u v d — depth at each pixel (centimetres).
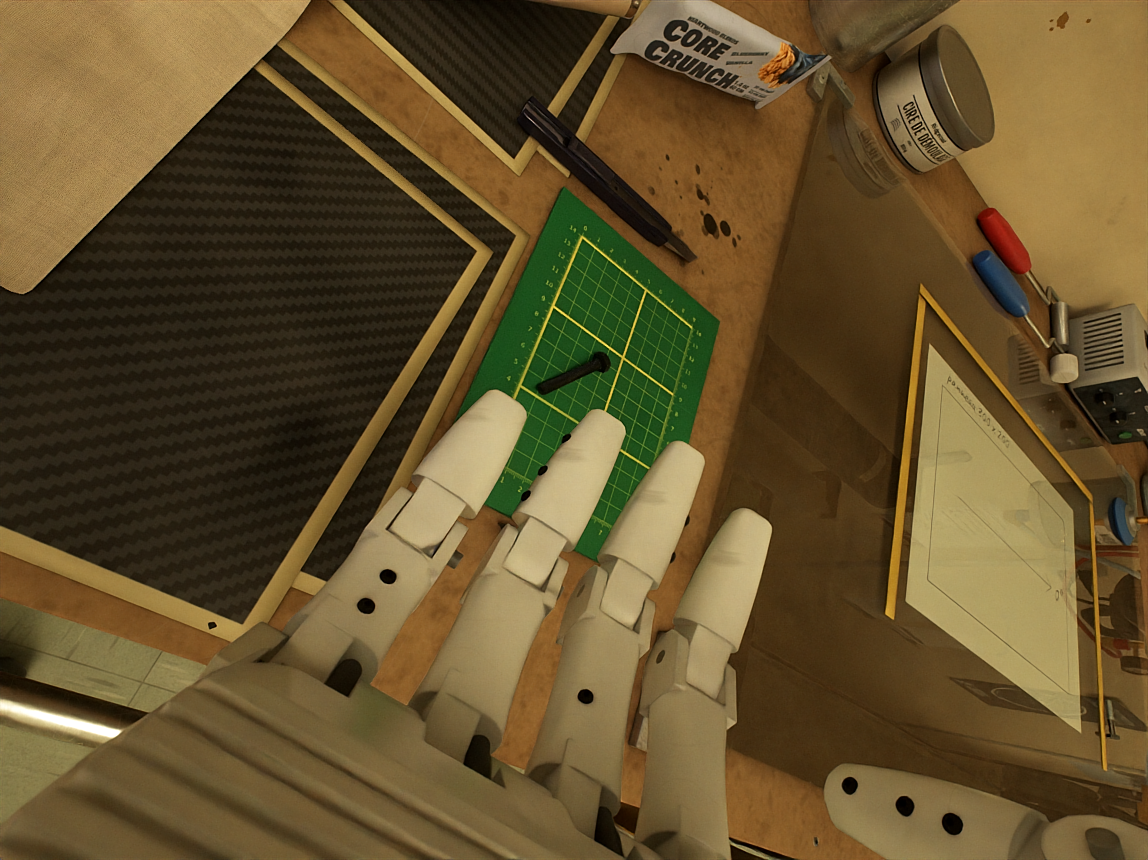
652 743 10.2
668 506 12.6
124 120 21.0
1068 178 70.5
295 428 22.6
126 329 20.0
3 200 18.7
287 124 24.5
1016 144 69.2
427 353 26.3
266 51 24.5
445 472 10.6
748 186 44.0
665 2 34.2
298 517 22.1
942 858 7.7
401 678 23.3
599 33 37.1
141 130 21.3
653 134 38.6
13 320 18.4
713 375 37.7
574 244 32.4
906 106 57.7
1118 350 76.4
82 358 19.2
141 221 20.8
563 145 32.3
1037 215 75.4
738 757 33.0
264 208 23.4
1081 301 83.8
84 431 18.9
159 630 19.2
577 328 31.4
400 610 8.8
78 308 19.4
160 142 21.5
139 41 21.7
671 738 10.0
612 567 12.0
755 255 42.9
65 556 18.1
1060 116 65.3
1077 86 62.5
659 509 12.5
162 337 20.6
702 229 39.7
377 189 26.3
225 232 22.4
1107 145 66.2
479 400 11.6
